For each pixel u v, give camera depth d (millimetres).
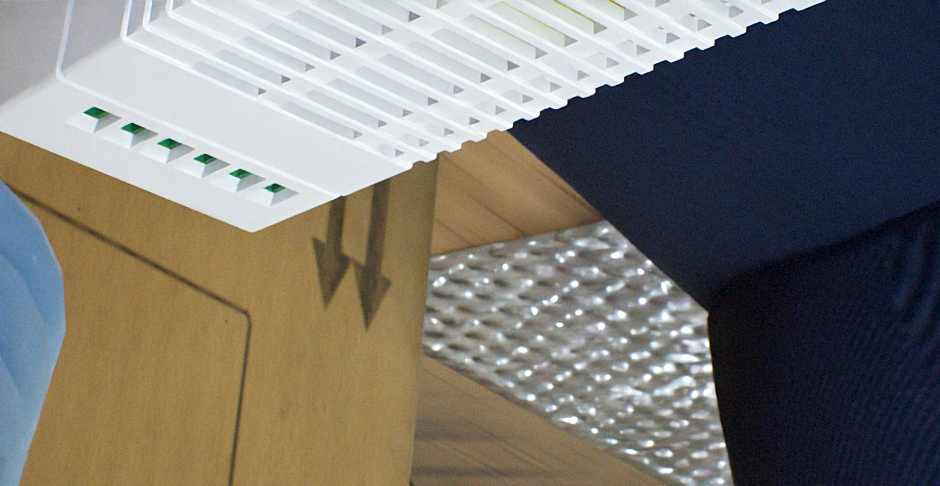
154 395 345
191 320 356
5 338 89
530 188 458
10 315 90
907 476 363
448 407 600
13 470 87
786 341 383
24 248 94
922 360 358
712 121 364
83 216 339
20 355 90
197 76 222
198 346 356
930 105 349
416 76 219
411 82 219
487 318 532
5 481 85
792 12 342
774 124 359
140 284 347
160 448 344
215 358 359
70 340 332
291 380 374
